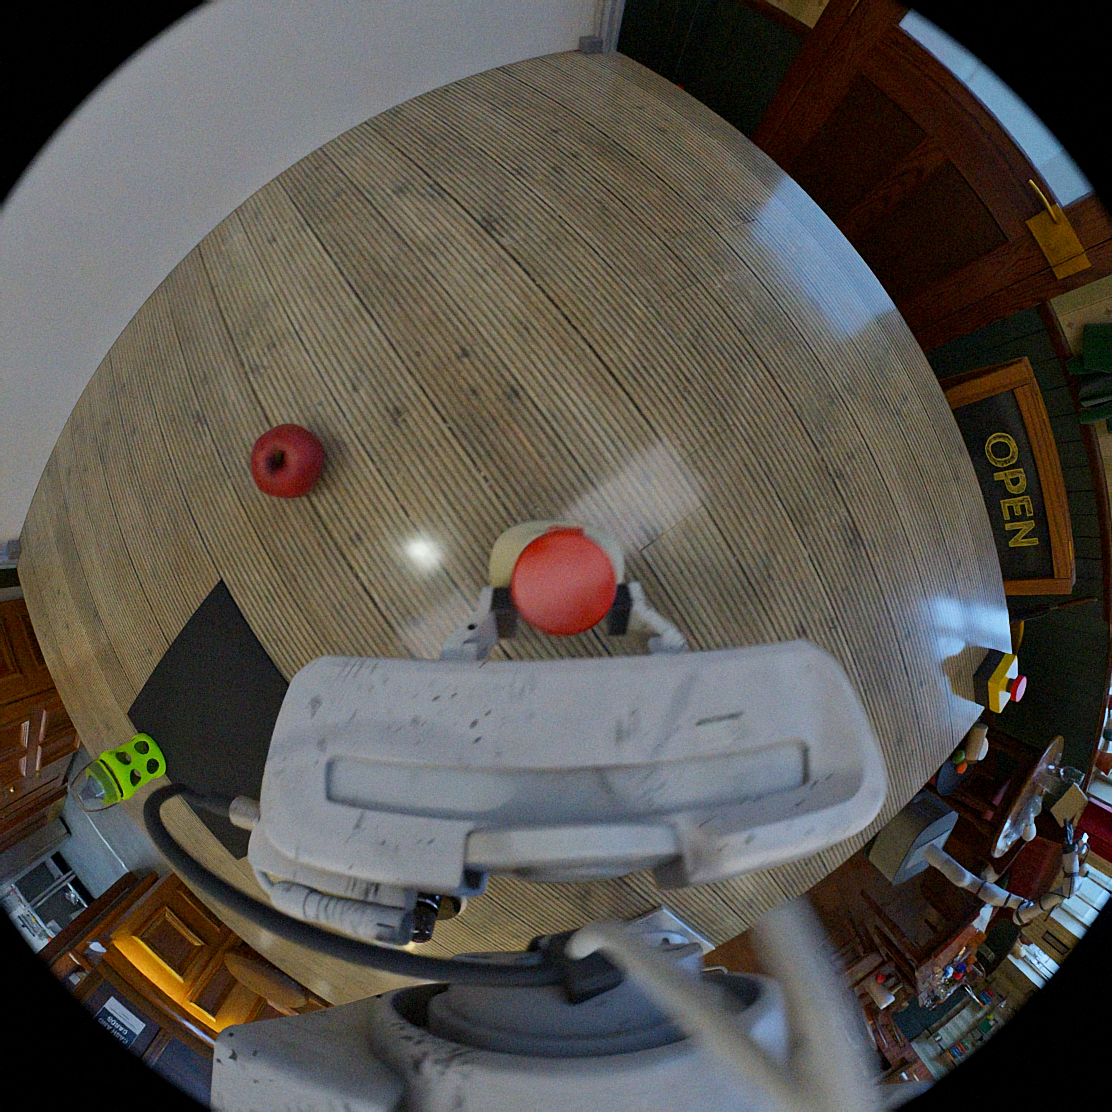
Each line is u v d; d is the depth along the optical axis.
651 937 0.339
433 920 0.197
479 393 0.314
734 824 0.072
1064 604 0.588
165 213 0.206
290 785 0.084
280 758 0.090
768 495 0.328
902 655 0.345
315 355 0.306
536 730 0.103
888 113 0.364
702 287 0.313
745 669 0.115
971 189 0.345
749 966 1.423
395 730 0.102
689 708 0.106
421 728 0.103
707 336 0.317
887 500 0.333
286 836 0.072
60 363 0.218
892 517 0.334
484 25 0.196
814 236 0.311
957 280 0.593
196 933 0.620
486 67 0.272
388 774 0.093
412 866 0.071
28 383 0.182
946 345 0.793
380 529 0.318
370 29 0.145
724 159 0.301
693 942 0.331
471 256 0.305
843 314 0.319
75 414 0.287
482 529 0.321
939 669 0.351
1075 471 0.495
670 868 0.090
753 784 0.087
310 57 0.146
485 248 0.305
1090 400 0.318
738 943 1.391
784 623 0.336
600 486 0.322
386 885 0.075
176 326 0.292
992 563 0.346
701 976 0.050
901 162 0.464
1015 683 0.285
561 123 0.293
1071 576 0.366
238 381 0.303
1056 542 0.380
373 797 0.087
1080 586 0.573
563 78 0.284
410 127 0.286
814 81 0.437
